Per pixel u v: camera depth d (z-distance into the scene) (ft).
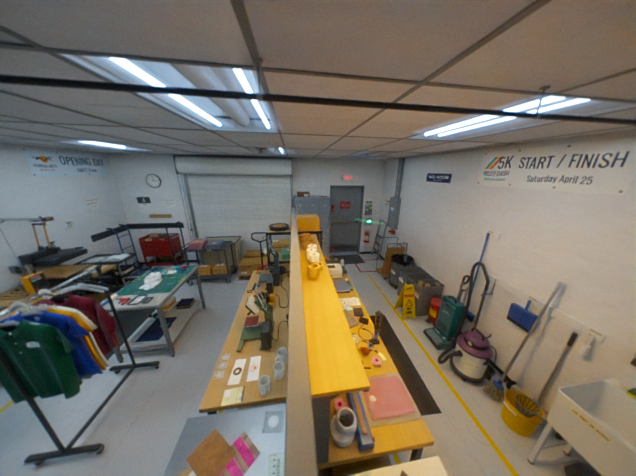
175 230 16.760
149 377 7.883
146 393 7.320
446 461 5.707
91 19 1.522
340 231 19.599
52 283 9.541
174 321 9.911
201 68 2.650
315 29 1.595
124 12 1.448
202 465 3.564
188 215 16.550
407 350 9.255
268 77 2.425
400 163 15.177
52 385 5.135
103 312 5.791
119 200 15.308
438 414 6.815
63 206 11.579
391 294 13.498
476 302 9.219
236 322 6.951
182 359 8.650
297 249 4.470
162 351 9.016
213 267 14.579
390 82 2.479
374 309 11.992
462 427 6.477
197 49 1.878
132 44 1.819
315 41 1.742
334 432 3.821
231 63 2.114
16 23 1.577
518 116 2.619
